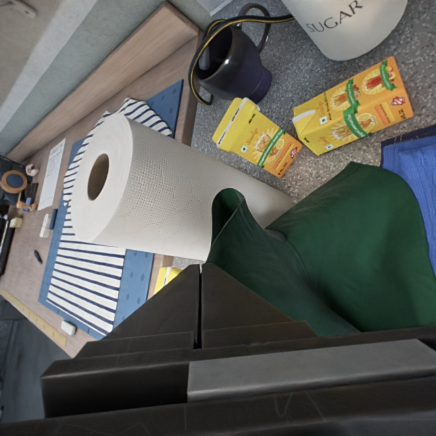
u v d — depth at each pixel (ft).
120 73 2.725
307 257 0.867
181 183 0.792
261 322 0.255
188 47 2.216
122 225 0.731
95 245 2.600
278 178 1.329
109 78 2.825
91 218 0.784
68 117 3.783
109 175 0.755
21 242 4.755
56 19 2.273
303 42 1.388
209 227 0.891
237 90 1.372
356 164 1.073
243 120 1.060
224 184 0.919
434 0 1.013
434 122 0.938
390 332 0.181
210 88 1.371
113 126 0.806
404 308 0.858
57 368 0.167
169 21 2.061
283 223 0.954
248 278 0.572
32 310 3.608
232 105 1.123
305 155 1.253
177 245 0.883
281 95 1.417
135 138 0.719
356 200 0.946
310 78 1.317
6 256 5.364
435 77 0.962
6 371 14.377
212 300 0.312
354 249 0.966
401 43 1.063
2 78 3.205
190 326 0.256
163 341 0.214
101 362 0.170
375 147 1.053
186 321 0.267
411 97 1.002
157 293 0.345
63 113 3.689
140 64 2.561
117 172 0.727
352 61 1.187
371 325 0.941
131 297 2.032
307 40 1.373
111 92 3.066
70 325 2.590
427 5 1.026
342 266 0.974
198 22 2.127
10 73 3.090
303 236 0.863
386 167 0.972
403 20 1.075
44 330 3.166
